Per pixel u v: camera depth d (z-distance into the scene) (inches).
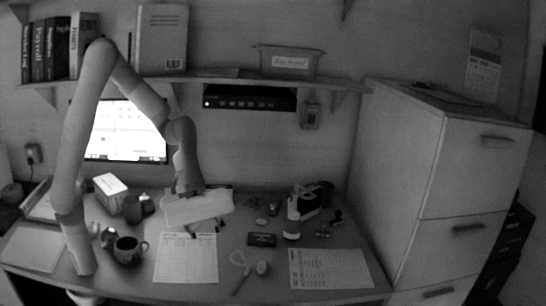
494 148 33.30
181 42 43.58
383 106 46.55
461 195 35.03
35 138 48.82
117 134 48.94
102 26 44.23
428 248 37.48
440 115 31.91
